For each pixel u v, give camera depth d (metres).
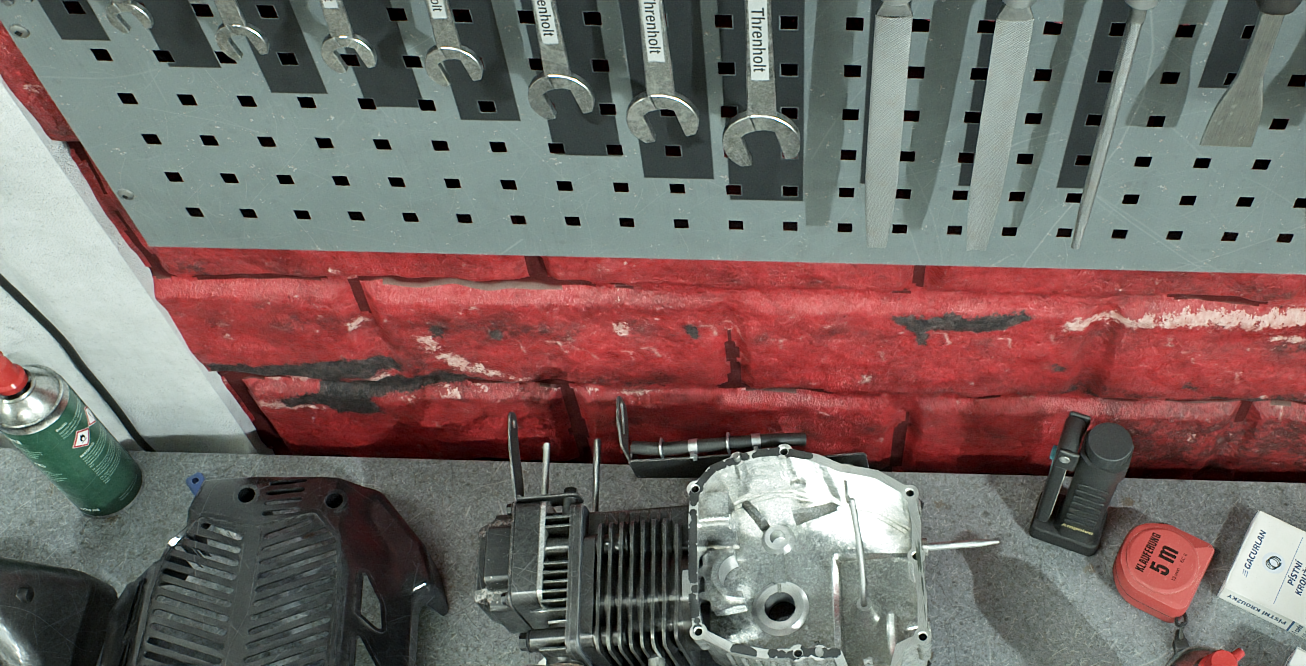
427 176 0.947
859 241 0.993
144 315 1.143
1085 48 0.825
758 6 0.757
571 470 1.297
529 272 1.103
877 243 0.918
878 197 0.880
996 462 1.326
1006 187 0.937
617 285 1.116
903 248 0.999
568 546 1.087
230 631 1.101
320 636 1.220
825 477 1.121
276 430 1.325
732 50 0.835
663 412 1.264
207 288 1.126
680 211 0.970
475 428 1.302
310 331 1.165
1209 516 1.272
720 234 0.991
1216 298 1.106
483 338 1.170
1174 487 1.286
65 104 0.896
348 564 1.132
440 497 1.284
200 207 0.984
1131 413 1.243
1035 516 1.250
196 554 1.171
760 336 1.148
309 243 1.017
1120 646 1.212
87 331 1.167
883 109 0.816
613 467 1.299
